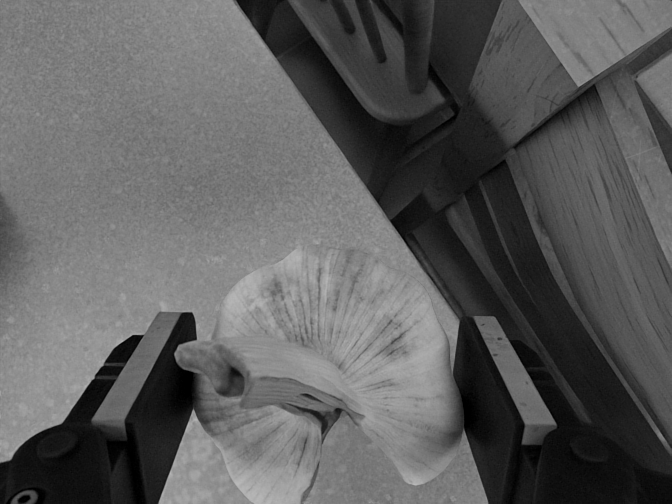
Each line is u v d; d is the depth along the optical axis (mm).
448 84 577
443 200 591
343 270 105
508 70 182
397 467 98
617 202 177
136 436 82
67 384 209
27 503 65
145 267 213
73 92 219
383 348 100
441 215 1086
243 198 216
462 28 541
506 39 167
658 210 164
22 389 209
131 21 222
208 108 219
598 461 72
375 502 207
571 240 219
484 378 99
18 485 68
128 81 220
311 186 217
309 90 1103
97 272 213
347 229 216
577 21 141
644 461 351
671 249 163
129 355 104
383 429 95
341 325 99
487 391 97
